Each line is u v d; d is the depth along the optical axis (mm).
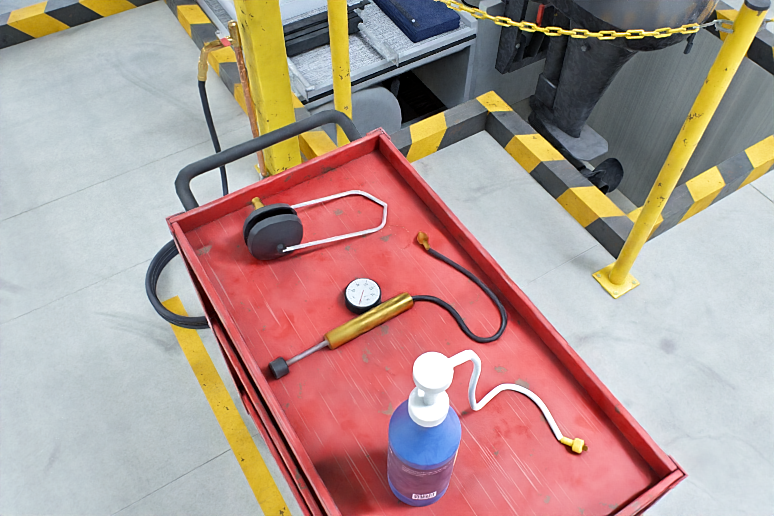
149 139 2501
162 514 1699
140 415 1856
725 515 1717
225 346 1326
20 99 2623
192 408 1870
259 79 1988
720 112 3080
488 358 1016
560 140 3114
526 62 3167
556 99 3077
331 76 2732
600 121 3808
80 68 2740
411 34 2869
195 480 1752
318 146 2350
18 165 2412
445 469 786
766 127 2908
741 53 1409
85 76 2710
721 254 2217
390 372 1000
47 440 1810
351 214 1181
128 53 2802
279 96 2075
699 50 3033
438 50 2898
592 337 2023
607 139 3822
